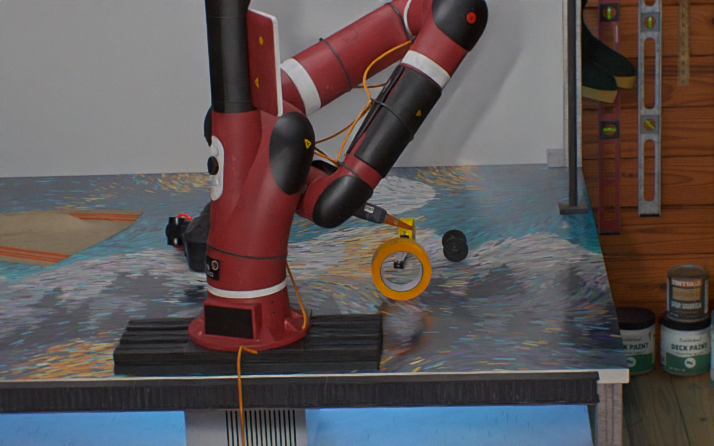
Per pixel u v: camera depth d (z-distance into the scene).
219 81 2.980
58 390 3.057
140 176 4.308
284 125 3.037
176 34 4.228
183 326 3.192
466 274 3.516
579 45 4.138
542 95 4.218
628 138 4.910
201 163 4.314
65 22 4.235
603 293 3.377
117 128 4.302
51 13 4.231
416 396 3.023
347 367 3.058
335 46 3.267
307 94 3.236
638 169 4.917
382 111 3.139
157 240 3.814
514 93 4.220
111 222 3.950
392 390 3.023
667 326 4.804
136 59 4.251
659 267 5.009
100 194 4.173
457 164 4.277
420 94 3.142
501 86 4.217
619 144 4.887
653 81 4.861
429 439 3.927
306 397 3.032
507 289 3.421
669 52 4.836
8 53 4.265
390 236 3.771
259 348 3.039
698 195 4.944
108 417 4.120
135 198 4.128
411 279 3.501
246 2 2.949
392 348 3.152
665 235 4.982
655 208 4.942
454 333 3.209
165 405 3.052
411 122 3.145
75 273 3.625
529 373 3.022
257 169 3.013
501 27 4.178
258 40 2.928
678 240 4.984
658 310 5.044
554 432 3.934
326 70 3.246
